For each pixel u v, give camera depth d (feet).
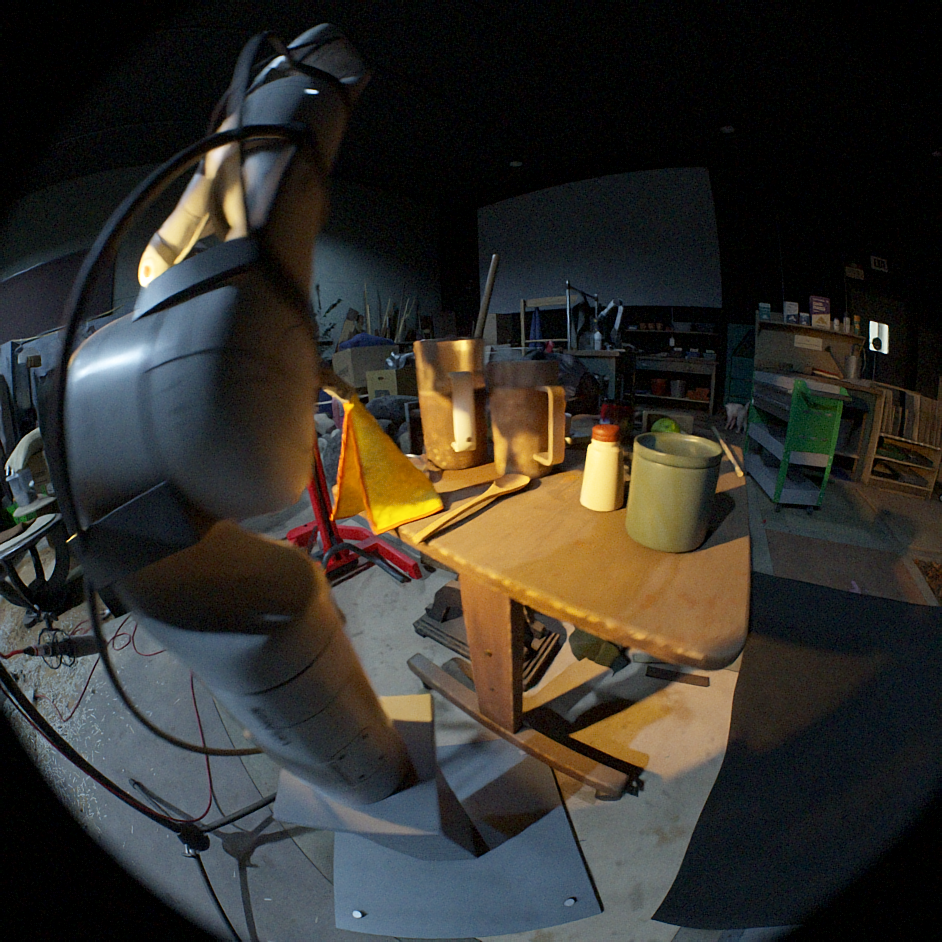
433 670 2.280
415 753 0.642
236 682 0.282
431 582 3.975
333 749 0.391
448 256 21.350
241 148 0.164
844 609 2.346
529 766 1.723
